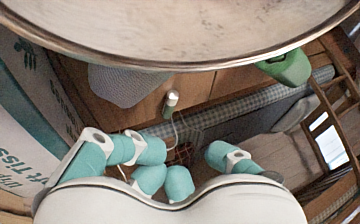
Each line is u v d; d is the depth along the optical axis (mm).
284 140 2591
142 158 144
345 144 1398
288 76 245
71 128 191
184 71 67
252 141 2586
